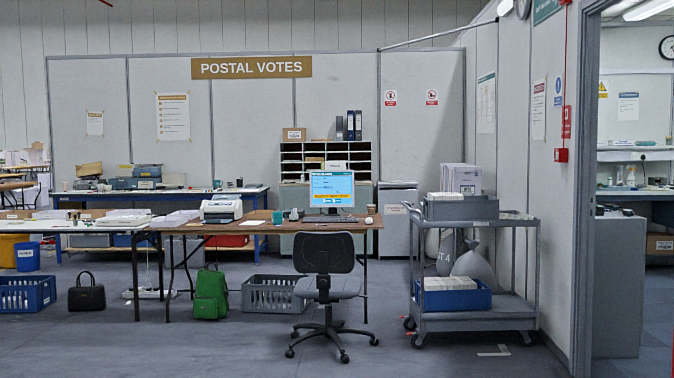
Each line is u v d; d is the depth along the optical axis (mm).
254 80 6935
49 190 14612
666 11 5471
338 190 4724
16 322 4477
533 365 3499
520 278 4478
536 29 4008
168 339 4046
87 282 5722
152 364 3597
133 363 3617
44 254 7187
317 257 3543
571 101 3345
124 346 3920
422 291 3697
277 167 7020
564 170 3472
